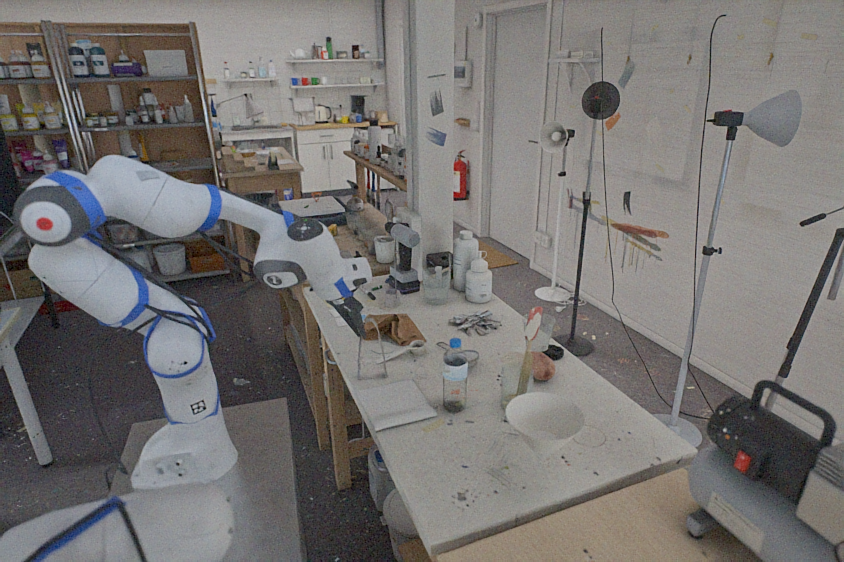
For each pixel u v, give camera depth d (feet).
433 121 6.197
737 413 2.699
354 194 9.797
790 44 7.478
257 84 21.805
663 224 10.125
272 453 4.147
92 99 13.206
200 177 14.756
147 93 12.423
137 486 3.828
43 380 9.807
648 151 10.189
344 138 22.024
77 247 3.160
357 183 10.220
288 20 21.422
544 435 3.411
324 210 9.000
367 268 3.791
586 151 11.856
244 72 21.173
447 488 3.308
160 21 19.851
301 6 21.420
